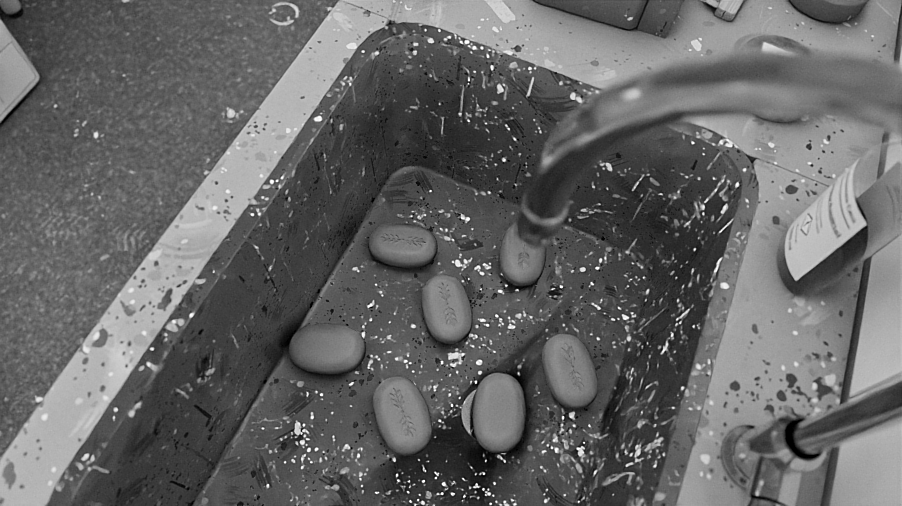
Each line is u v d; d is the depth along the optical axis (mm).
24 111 1746
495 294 858
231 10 1943
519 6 764
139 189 1656
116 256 1571
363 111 757
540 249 859
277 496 736
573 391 775
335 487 743
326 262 829
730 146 686
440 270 870
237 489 737
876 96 212
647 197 794
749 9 781
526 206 359
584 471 764
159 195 1651
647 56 738
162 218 1623
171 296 582
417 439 742
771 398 568
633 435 654
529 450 772
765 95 229
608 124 274
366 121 777
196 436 671
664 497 525
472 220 907
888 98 211
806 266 577
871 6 797
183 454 659
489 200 923
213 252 604
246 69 1846
